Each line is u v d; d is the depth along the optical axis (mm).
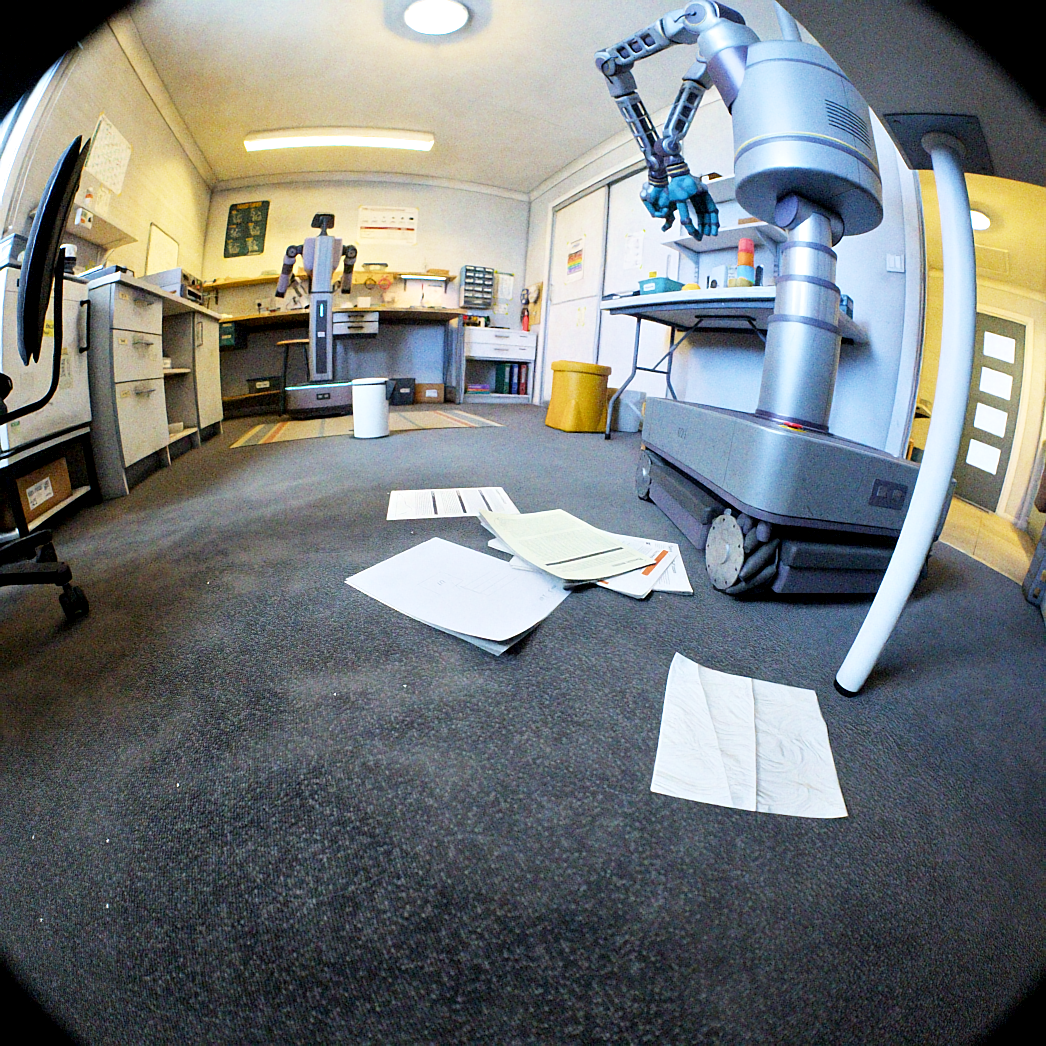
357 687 380
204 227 2033
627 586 603
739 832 245
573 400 2095
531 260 3523
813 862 204
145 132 619
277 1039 72
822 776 282
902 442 1120
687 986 136
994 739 248
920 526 285
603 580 617
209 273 2314
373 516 825
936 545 975
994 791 184
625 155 2008
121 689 288
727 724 358
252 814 224
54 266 194
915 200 656
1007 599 607
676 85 1197
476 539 747
